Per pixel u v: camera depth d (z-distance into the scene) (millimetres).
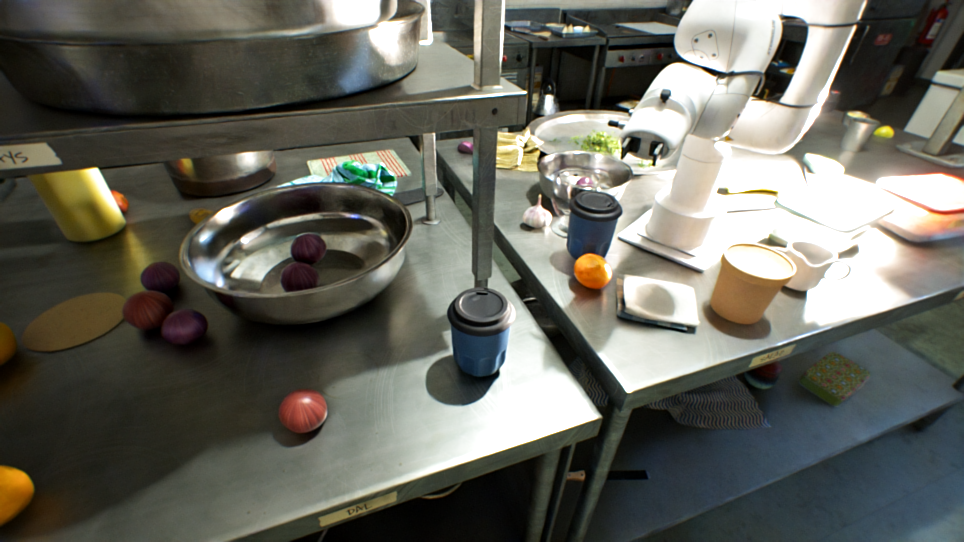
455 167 1211
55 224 1011
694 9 587
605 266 760
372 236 954
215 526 498
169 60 415
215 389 649
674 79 582
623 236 919
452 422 612
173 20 350
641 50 3366
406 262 916
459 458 569
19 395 635
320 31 414
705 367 648
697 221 841
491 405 636
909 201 917
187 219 1040
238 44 423
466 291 642
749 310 703
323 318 719
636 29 3597
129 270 877
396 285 854
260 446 578
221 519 504
